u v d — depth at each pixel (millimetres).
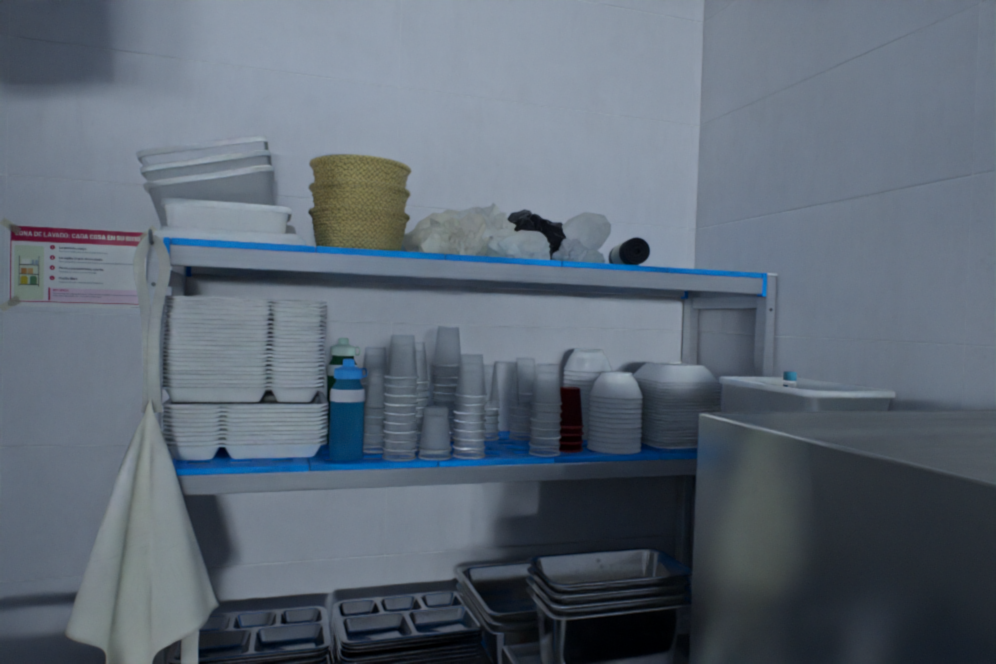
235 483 1412
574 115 2026
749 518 704
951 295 1330
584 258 1650
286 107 1791
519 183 1983
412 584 1923
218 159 1564
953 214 1331
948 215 1341
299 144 1803
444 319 1929
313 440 1504
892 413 850
